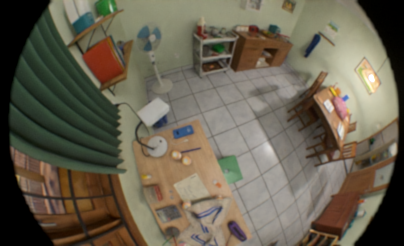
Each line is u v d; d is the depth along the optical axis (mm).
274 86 2042
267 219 997
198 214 464
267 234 869
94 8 223
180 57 1802
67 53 131
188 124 795
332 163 1278
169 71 1988
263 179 1277
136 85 1274
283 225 904
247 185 1247
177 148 717
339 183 1018
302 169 1301
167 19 1084
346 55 667
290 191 1161
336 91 1173
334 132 794
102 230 148
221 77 2041
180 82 1948
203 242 422
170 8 940
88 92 285
